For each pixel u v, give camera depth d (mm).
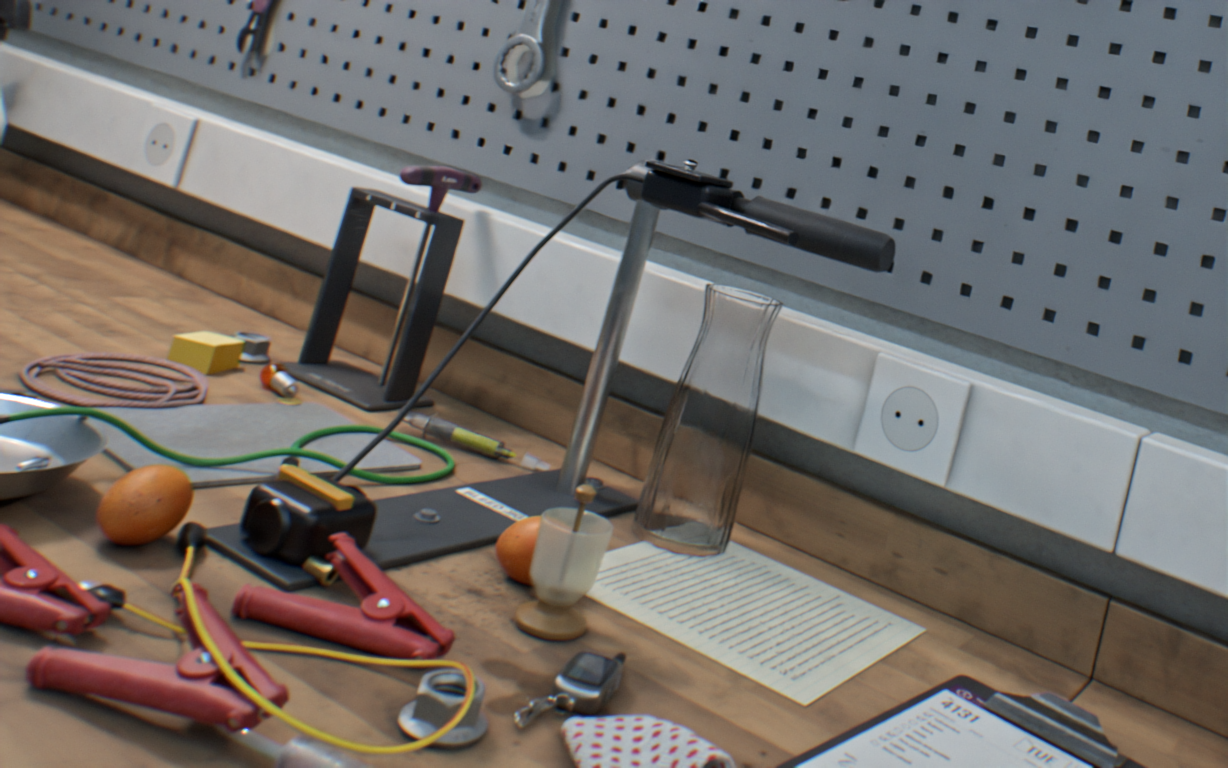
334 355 1243
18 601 587
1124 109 987
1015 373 998
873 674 810
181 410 946
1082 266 976
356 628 655
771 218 952
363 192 1167
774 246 1095
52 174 1532
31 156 1592
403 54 1330
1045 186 1002
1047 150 1007
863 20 1102
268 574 709
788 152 1107
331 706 597
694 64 1169
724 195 956
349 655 643
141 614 620
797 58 1123
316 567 717
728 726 685
